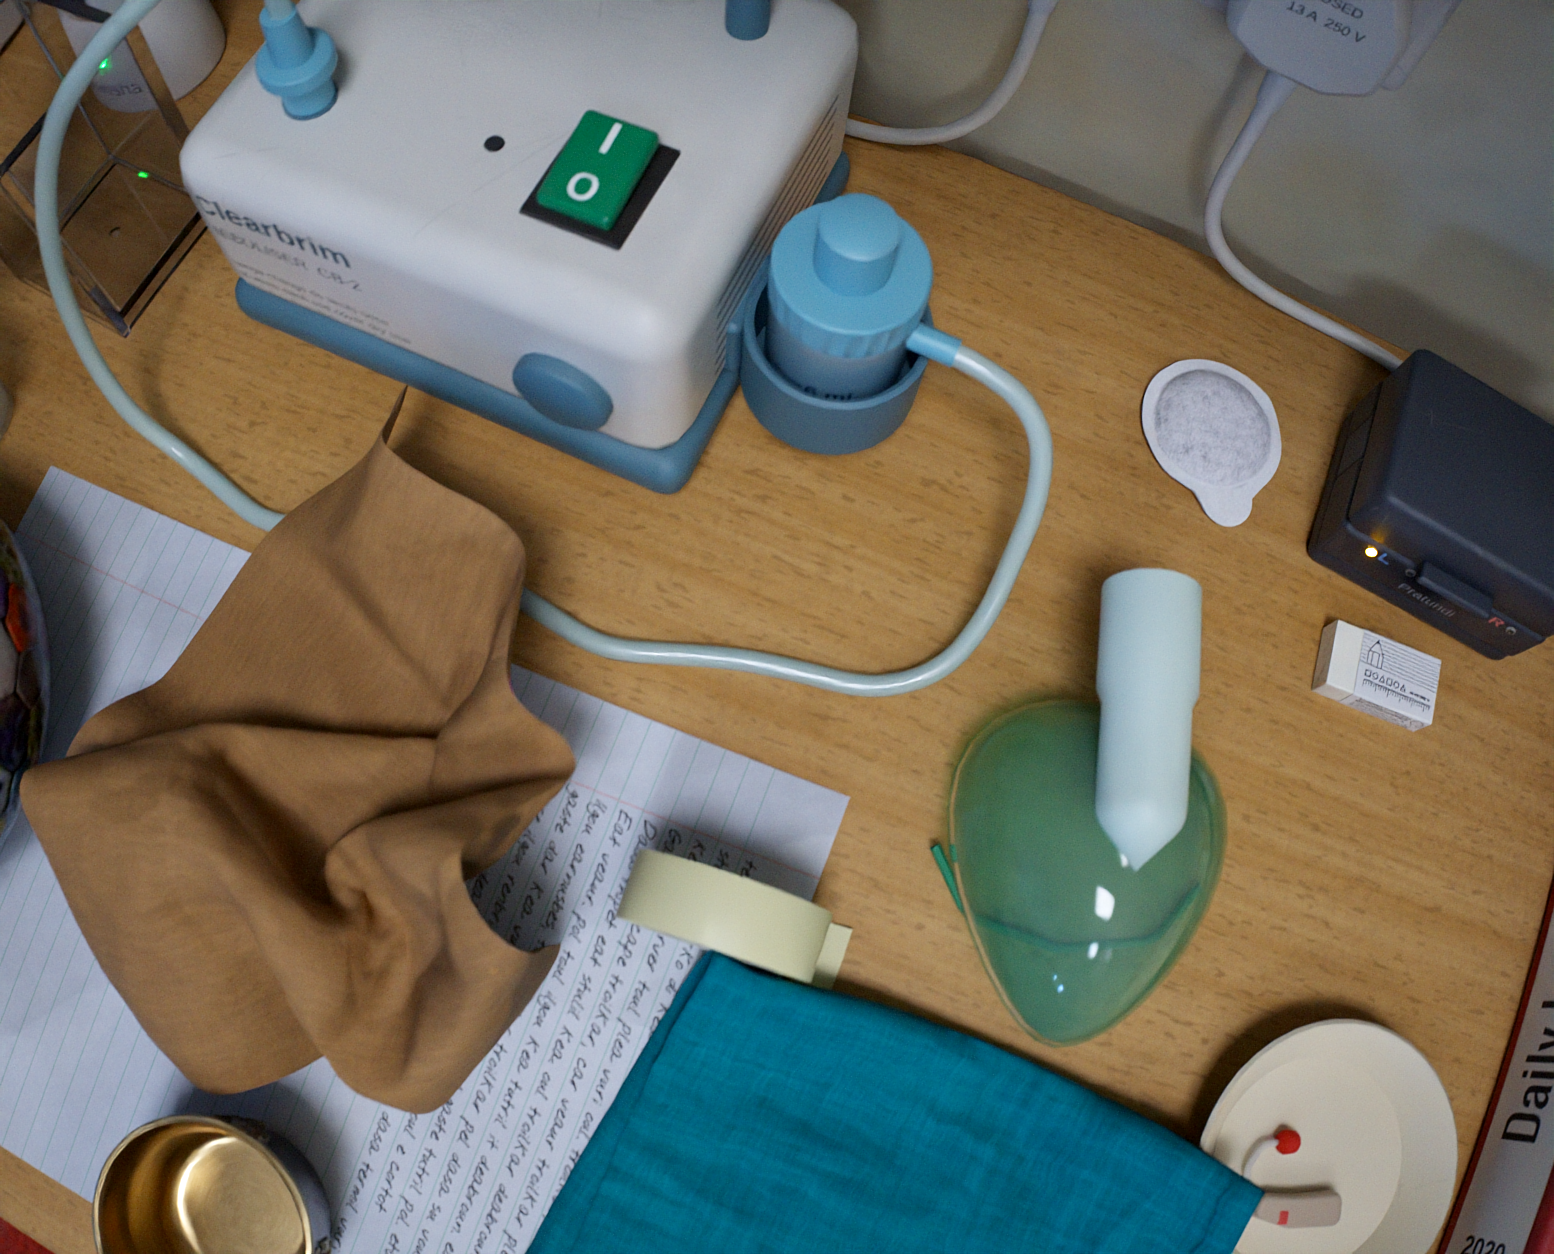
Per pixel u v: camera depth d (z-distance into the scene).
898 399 0.333
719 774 0.352
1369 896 0.353
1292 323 0.415
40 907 0.323
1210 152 0.401
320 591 0.353
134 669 0.348
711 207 0.299
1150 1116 0.329
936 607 0.373
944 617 0.372
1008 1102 0.320
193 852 0.275
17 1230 1.009
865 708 0.362
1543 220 0.351
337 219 0.297
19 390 0.375
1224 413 0.390
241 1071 0.292
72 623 0.351
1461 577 0.345
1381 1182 0.321
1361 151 0.367
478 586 0.328
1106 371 0.402
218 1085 0.290
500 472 0.377
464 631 0.337
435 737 0.348
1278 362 0.410
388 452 0.310
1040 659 0.370
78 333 0.323
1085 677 0.369
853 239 0.286
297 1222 0.300
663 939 0.336
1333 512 0.371
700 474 0.381
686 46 0.315
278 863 0.287
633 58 0.312
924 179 0.422
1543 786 0.368
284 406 0.379
